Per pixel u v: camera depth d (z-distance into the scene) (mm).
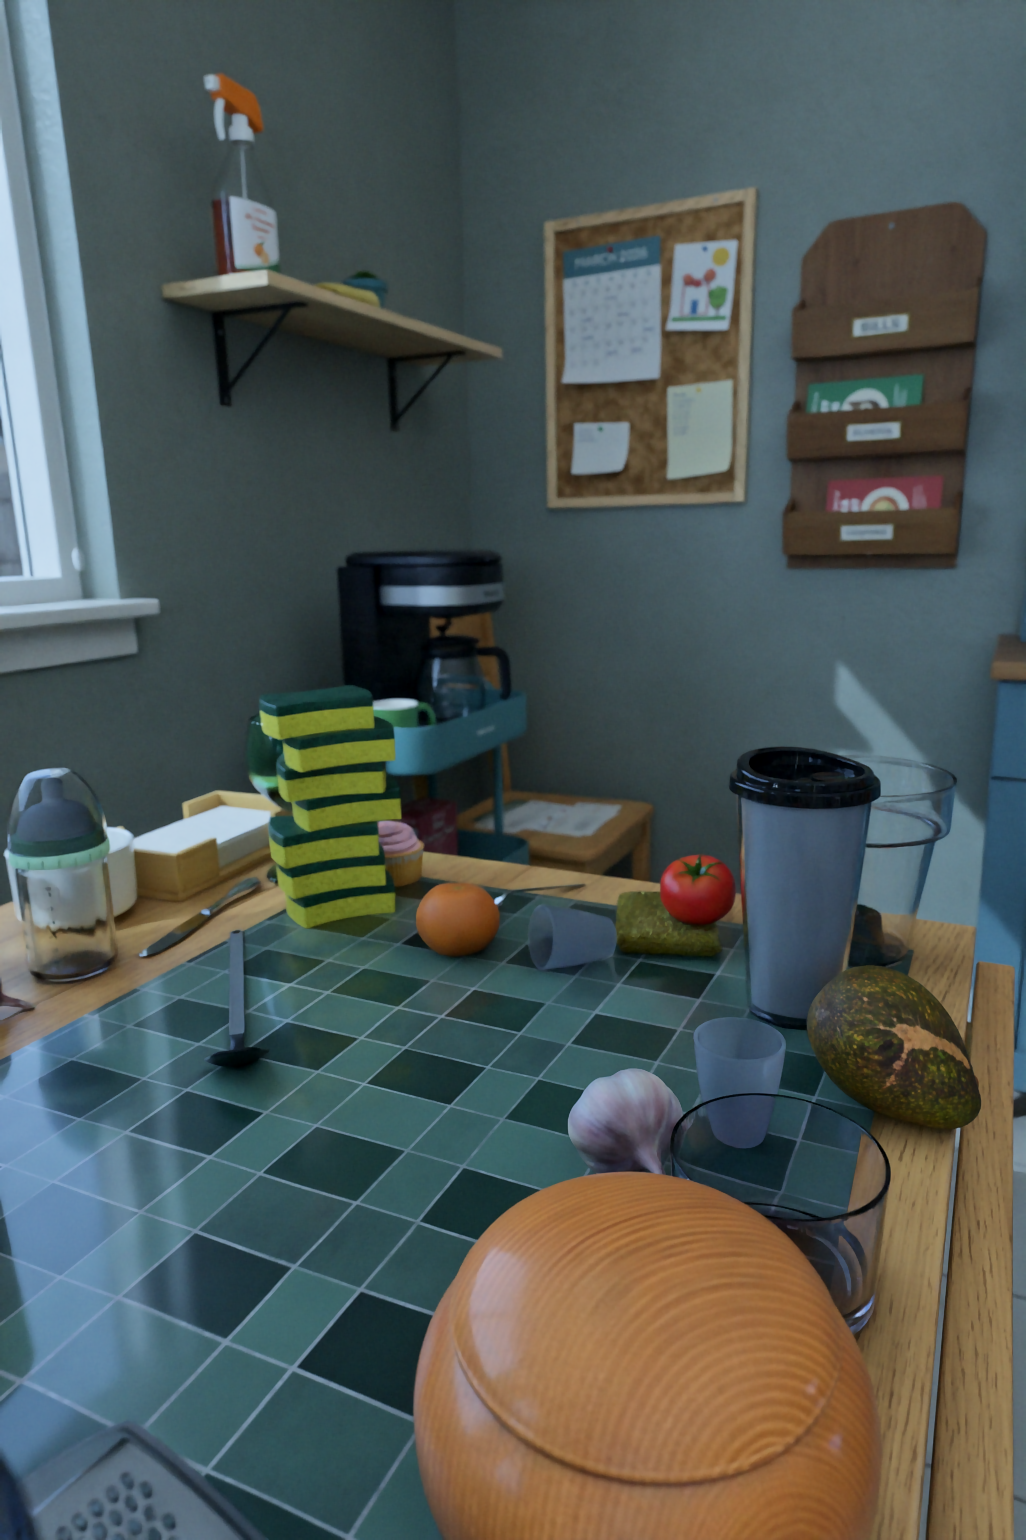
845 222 2000
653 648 2360
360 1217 494
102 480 1495
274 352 1800
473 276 2358
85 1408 393
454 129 2280
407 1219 492
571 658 2455
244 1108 589
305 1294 446
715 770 2359
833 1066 560
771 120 2030
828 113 1986
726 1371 291
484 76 2252
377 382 2088
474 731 1713
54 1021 706
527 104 2225
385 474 2139
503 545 2468
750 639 2260
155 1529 269
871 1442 308
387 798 865
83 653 1466
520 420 2382
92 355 1457
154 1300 445
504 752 2473
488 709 1753
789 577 2196
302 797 840
